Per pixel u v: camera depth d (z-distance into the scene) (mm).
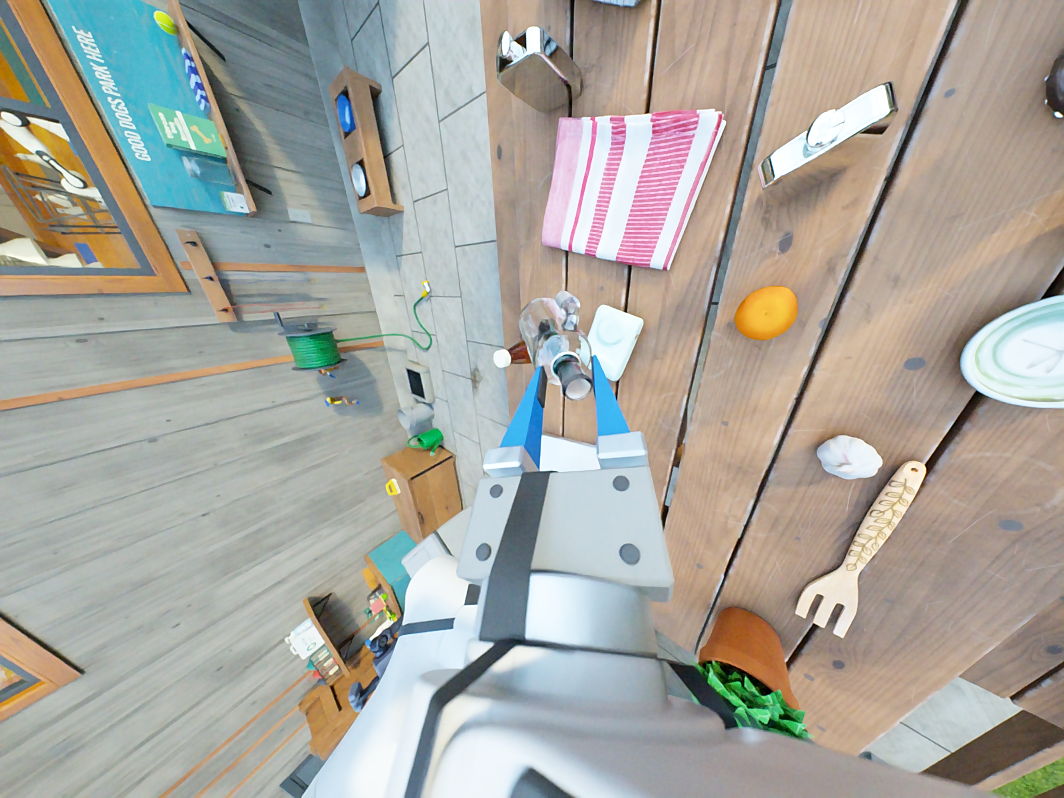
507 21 698
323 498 2384
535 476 116
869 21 235
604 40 351
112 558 1584
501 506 113
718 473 441
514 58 325
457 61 1290
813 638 433
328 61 1774
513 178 833
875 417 310
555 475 115
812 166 224
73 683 1582
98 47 1197
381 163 1756
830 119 191
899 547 333
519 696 61
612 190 393
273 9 1561
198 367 1662
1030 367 236
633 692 64
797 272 311
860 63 244
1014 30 201
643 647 74
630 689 64
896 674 378
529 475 117
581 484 108
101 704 1684
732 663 410
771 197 264
